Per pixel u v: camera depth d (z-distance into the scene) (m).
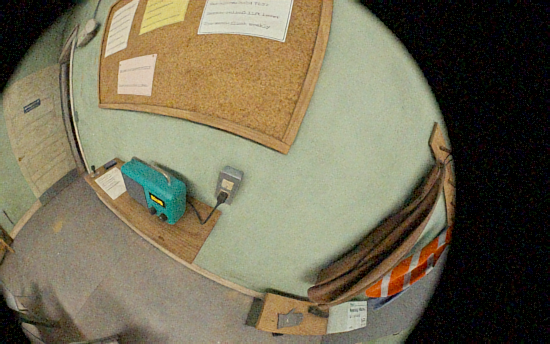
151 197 0.377
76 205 1.270
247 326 0.839
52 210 1.027
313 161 0.289
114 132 0.547
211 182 0.476
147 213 0.459
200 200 0.557
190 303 0.946
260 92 0.242
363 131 0.175
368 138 0.174
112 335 0.443
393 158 0.142
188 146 0.426
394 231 0.152
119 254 1.087
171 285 1.031
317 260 0.479
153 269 1.096
